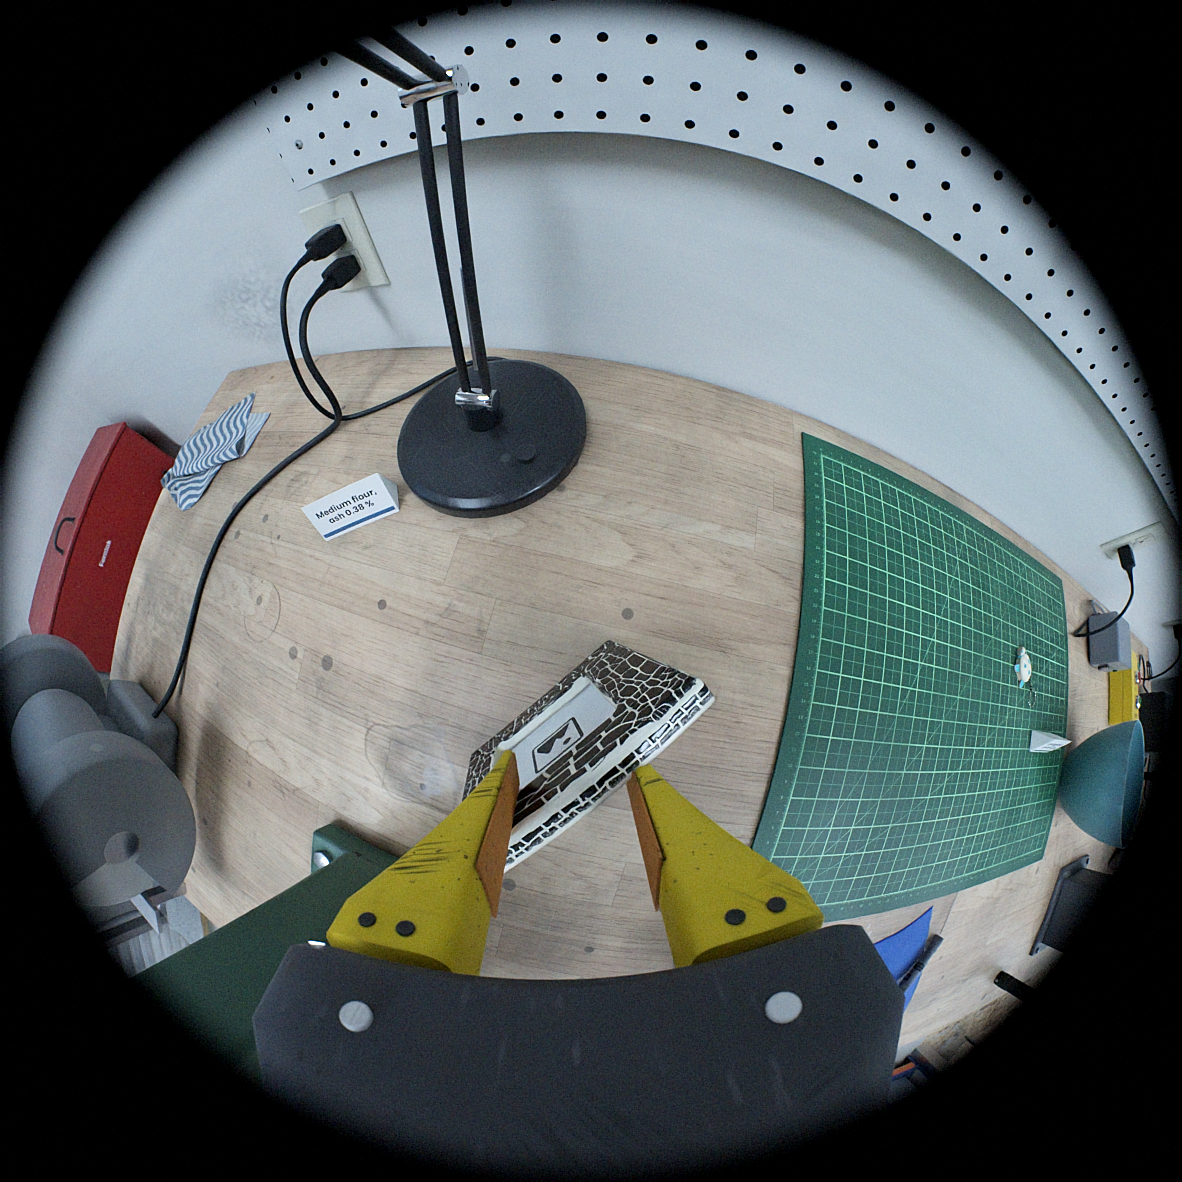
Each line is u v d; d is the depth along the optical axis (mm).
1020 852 183
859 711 247
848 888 207
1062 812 186
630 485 296
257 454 318
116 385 345
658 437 308
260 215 140
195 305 223
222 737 241
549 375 305
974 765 224
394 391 328
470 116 93
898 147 53
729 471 300
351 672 260
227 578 281
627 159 133
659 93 74
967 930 167
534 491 280
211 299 223
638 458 302
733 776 242
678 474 299
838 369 254
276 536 290
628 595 275
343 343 345
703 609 272
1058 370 104
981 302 114
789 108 61
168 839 146
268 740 243
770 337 254
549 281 254
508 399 294
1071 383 101
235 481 310
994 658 251
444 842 86
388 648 265
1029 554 287
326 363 349
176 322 239
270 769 237
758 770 242
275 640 266
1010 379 148
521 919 214
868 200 93
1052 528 245
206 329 273
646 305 262
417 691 258
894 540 283
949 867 197
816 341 237
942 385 204
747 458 304
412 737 250
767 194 131
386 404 318
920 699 246
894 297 160
